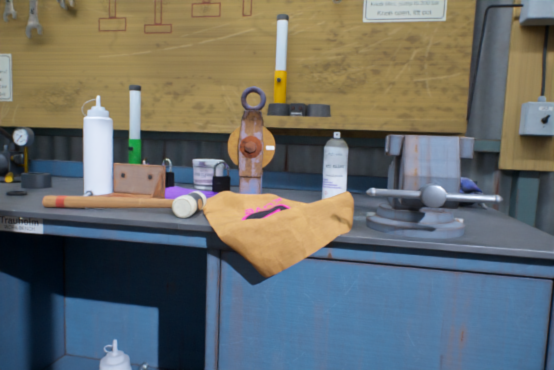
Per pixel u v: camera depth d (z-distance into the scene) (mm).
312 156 1472
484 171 1379
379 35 1308
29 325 1453
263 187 1438
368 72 1324
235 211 887
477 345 728
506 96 1272
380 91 1323
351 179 1379
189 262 1507
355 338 768
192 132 1499
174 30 1433
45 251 1508
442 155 645
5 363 1360
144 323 1564
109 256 1567
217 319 818
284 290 786
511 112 1273
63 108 1541
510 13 1308
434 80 1289
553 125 1208
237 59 1401
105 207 871
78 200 871
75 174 1573
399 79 1308
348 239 714
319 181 1400
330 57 1342
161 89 1462
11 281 1365
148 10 1444
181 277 1518
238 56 1399
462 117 1284
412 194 618
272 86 1386
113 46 1481
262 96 998
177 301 1530
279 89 1314
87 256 1585
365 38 1317
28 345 1454
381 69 1316
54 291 1565
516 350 716
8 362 1372
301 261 774
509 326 715
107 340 1601
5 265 1338
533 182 1294
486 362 728
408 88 1306
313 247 720
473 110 1357
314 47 1349
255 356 809
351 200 777
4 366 1357
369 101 1332
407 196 620
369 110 1334
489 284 715
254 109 1003
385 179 1358
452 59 1274
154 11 1441
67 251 1599
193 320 1525
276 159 1509
